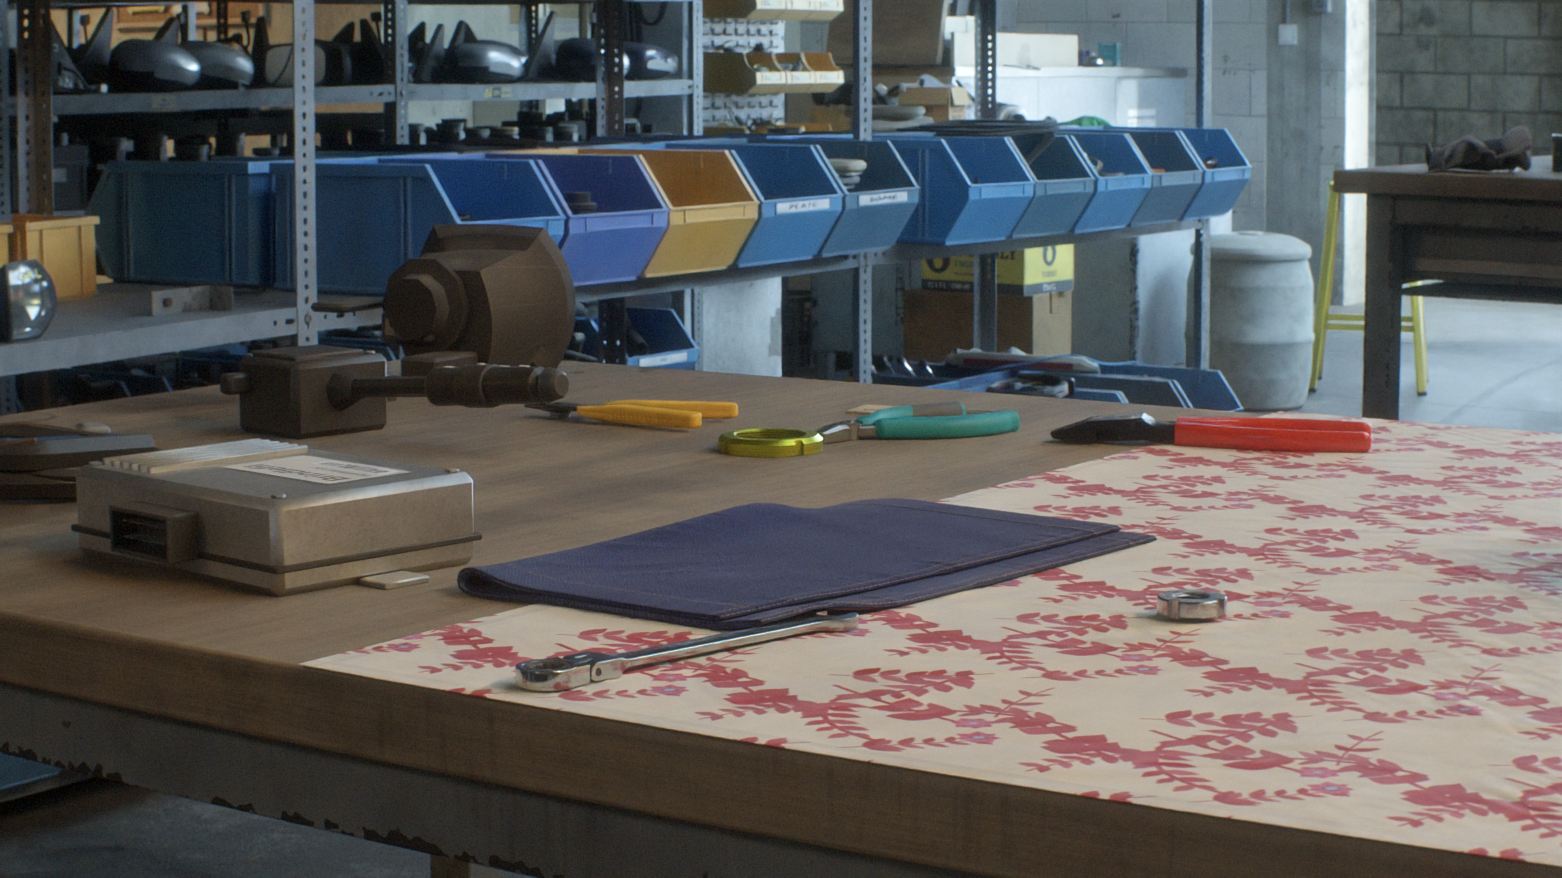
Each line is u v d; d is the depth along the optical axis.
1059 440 1.553
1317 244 11.518
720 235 4.541
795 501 1.340
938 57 10.142
